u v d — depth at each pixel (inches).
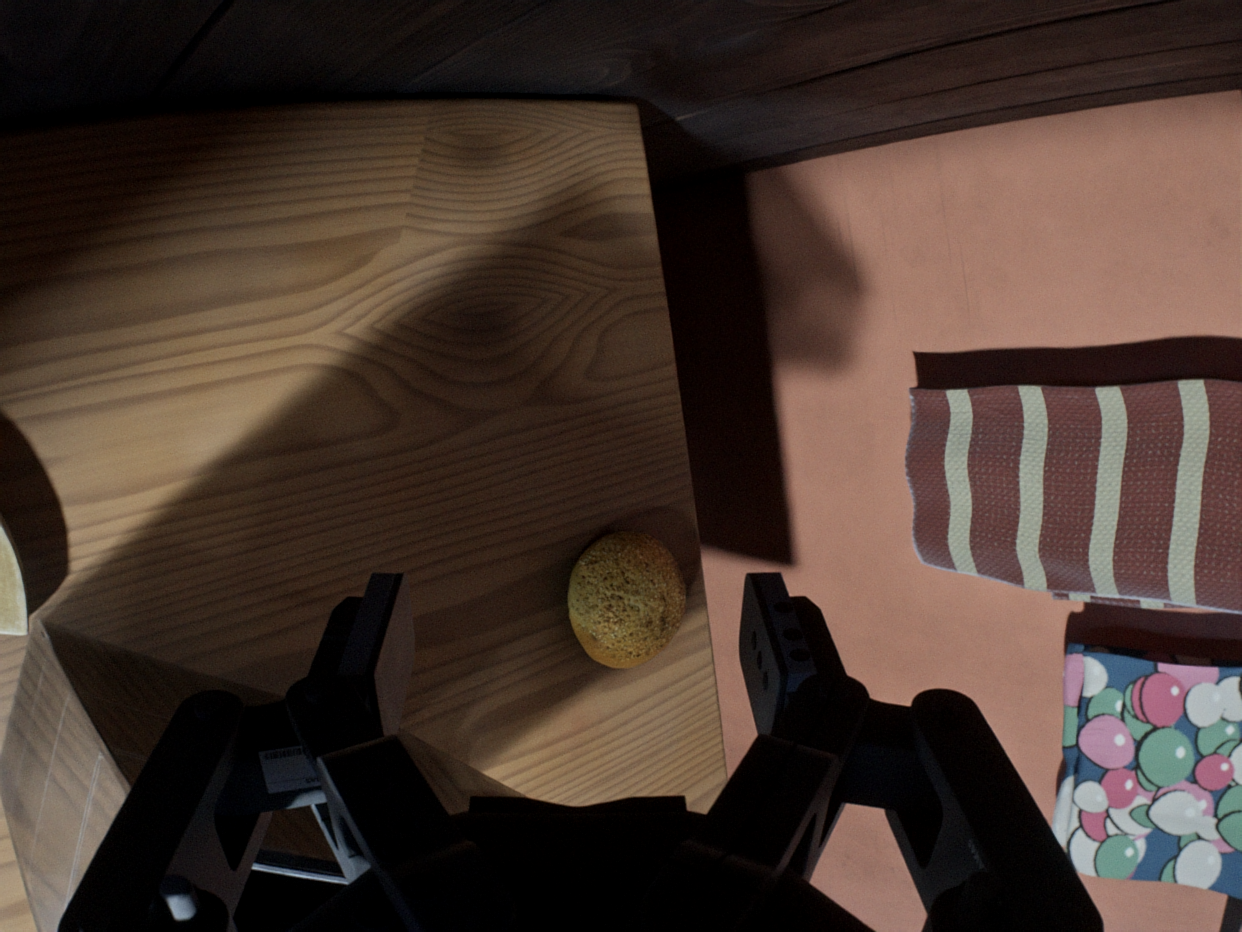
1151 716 26.06
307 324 15.80
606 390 20.24
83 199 13.04
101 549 13.49
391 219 16.78
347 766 4.89
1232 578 22.91
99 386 13.42
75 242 13.01
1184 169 25.43
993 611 34.73
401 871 4.11
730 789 4.82
